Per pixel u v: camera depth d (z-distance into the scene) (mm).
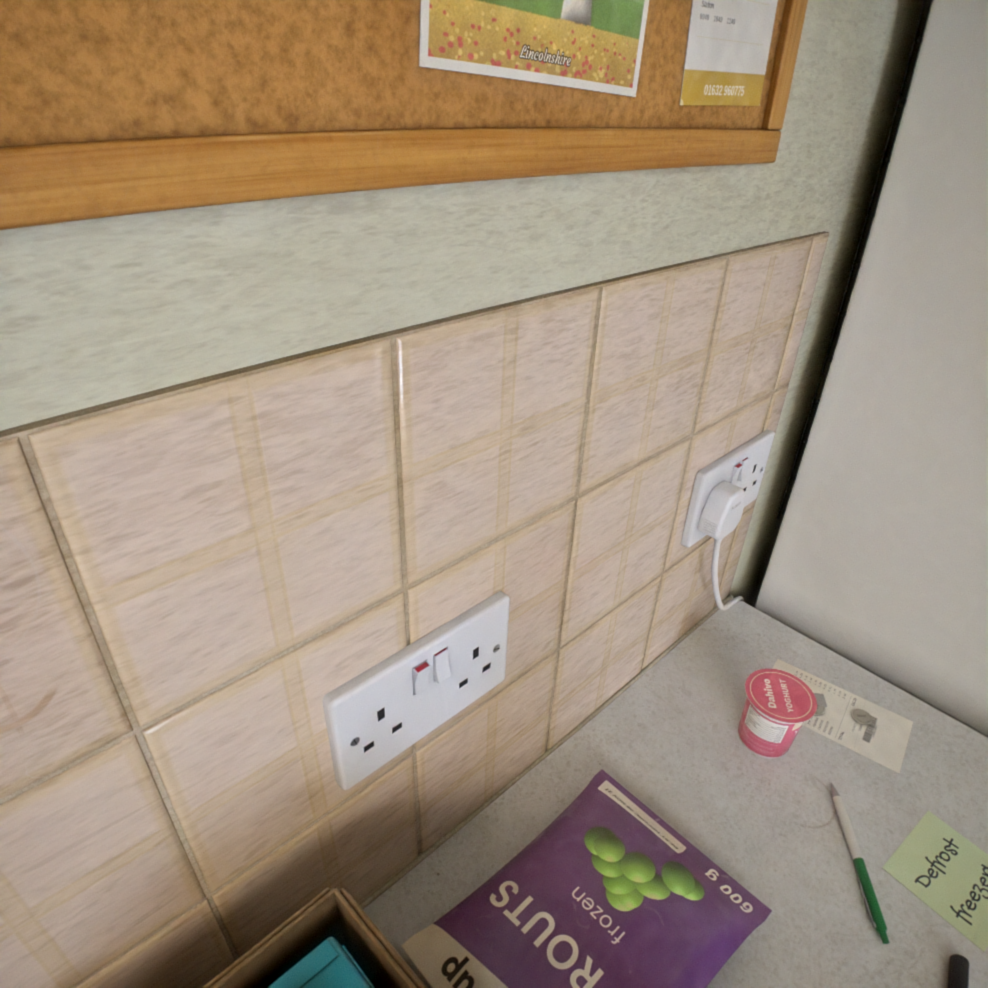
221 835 365
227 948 412
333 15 226
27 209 184
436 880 531
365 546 352
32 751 264
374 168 256
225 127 218
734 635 788
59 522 237
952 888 527
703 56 373
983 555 624
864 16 507
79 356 225
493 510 419
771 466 779
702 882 501
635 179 393
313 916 353
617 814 549
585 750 644
